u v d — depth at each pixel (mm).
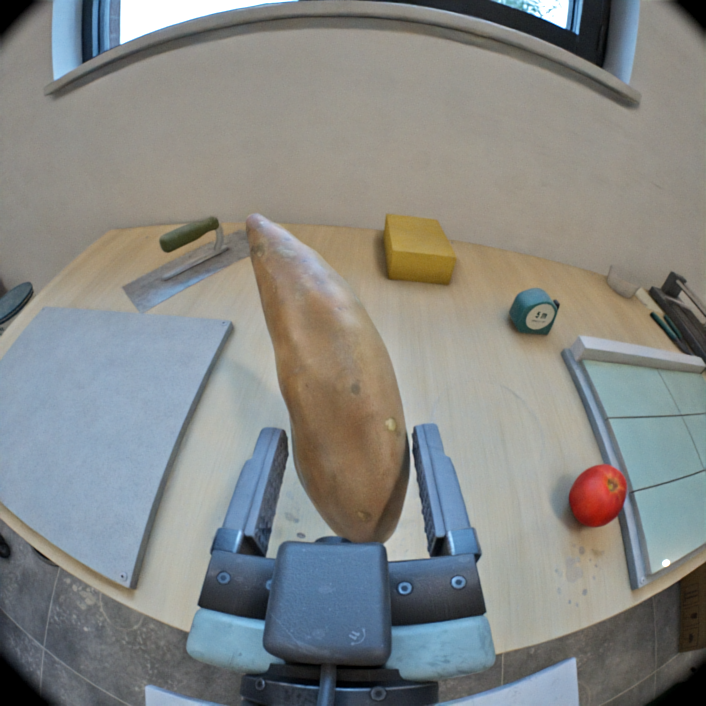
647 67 262
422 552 219
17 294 649
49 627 385
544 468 275
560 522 231
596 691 357
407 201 619
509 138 487
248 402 316
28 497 174
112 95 408
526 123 456
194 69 406
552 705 104
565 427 312
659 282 644
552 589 183
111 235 615
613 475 208
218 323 381
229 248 548
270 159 565
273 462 118
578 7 268
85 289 446
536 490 258
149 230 622
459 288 499
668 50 198
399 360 374
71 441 234
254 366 351
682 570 153
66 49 291
